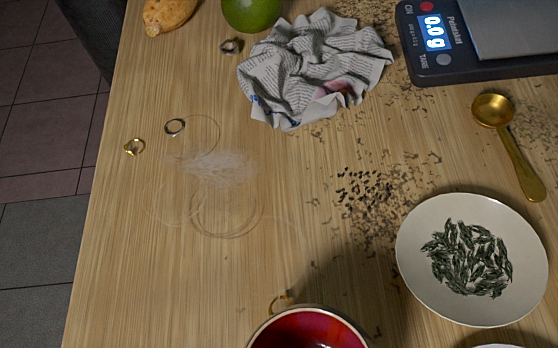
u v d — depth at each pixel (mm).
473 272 353
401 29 485
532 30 447
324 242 386
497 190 392
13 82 1826
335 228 392
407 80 472
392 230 384
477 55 441
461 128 431
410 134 435
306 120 420
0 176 1567
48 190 1508
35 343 1231
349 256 377
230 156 448
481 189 394
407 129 438
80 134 1626
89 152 1574
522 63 436
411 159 420
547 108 431
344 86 467
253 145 452
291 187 420
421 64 452
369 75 467
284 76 480
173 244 404
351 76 457
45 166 1566
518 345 325
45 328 1250
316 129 453
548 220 371
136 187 443
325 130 450
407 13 494
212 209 418
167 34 562
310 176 424
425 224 372
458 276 352
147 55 546
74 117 1676
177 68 527
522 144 413
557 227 367
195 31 558
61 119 1679
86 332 371
